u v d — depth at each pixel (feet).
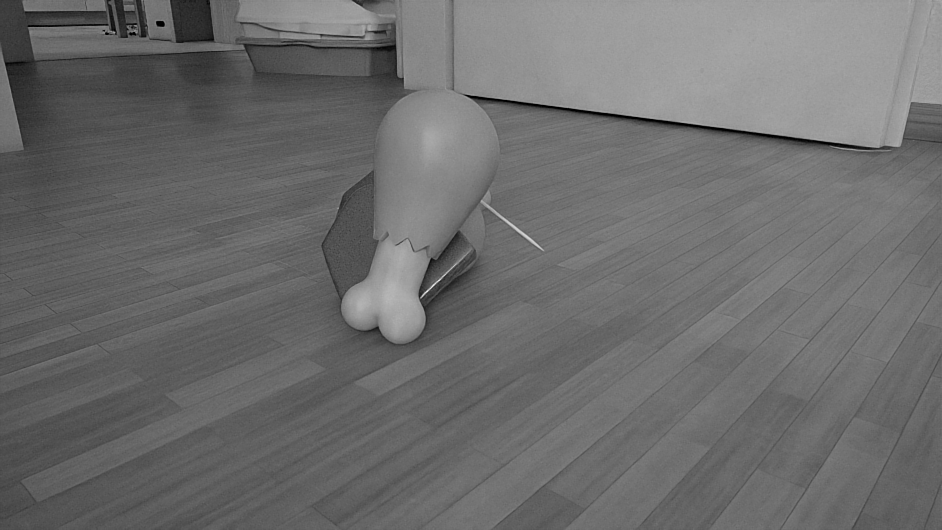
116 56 8.514
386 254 1.433
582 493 1.035
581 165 3.095
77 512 0.989
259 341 1.486
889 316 1.627
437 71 5.397
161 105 4.727
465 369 1.380
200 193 2.607
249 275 1.840
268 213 2.371
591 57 4.341
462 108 1.385
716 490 1.043
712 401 1.276
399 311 1.417
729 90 3.796
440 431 1.181
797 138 3.745
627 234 2.185
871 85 3.320
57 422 1.198
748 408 1.254
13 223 2.247
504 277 1.839
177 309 1.636
